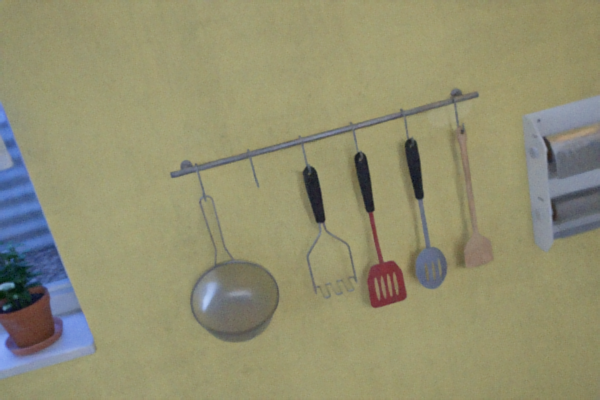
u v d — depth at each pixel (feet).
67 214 4.274
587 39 4.413
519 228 4.814
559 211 4.563
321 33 4.136
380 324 4.906
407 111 4.251
